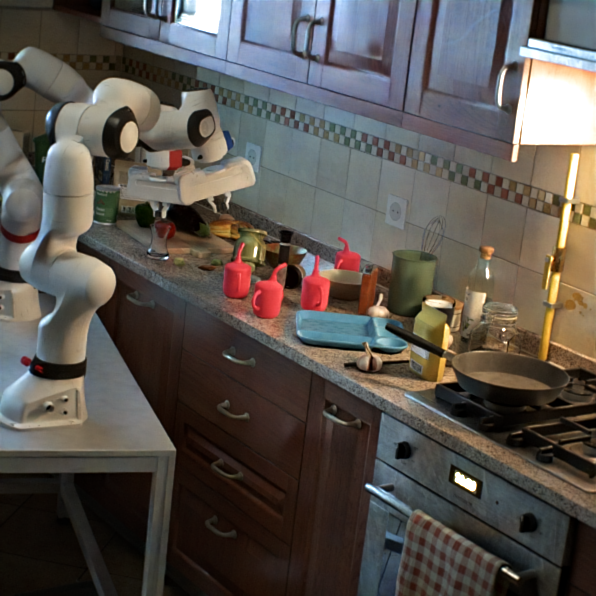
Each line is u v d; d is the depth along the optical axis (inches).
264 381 146.00
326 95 151.69
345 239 171.76
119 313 171.10
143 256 167.00
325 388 137.53
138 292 167.03
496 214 150.32
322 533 139.31
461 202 154.64
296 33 155.85
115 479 173.75
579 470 115.70
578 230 140.94
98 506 183.97
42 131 210.32
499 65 130.43
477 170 152.28
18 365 146.73
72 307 129.10
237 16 164.62
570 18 124.87
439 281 158.31
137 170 165.14
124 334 169.80
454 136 135.67
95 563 158.38
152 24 180.47
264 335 143.36
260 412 146.91
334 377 134.21
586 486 112.51
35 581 164.90
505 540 116.87
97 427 132.74
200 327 155.57
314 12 152.55
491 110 131.31
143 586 133.70
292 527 143.36
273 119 182.61
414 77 139.85
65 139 128.29
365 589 132.62
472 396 125.81
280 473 144.58
